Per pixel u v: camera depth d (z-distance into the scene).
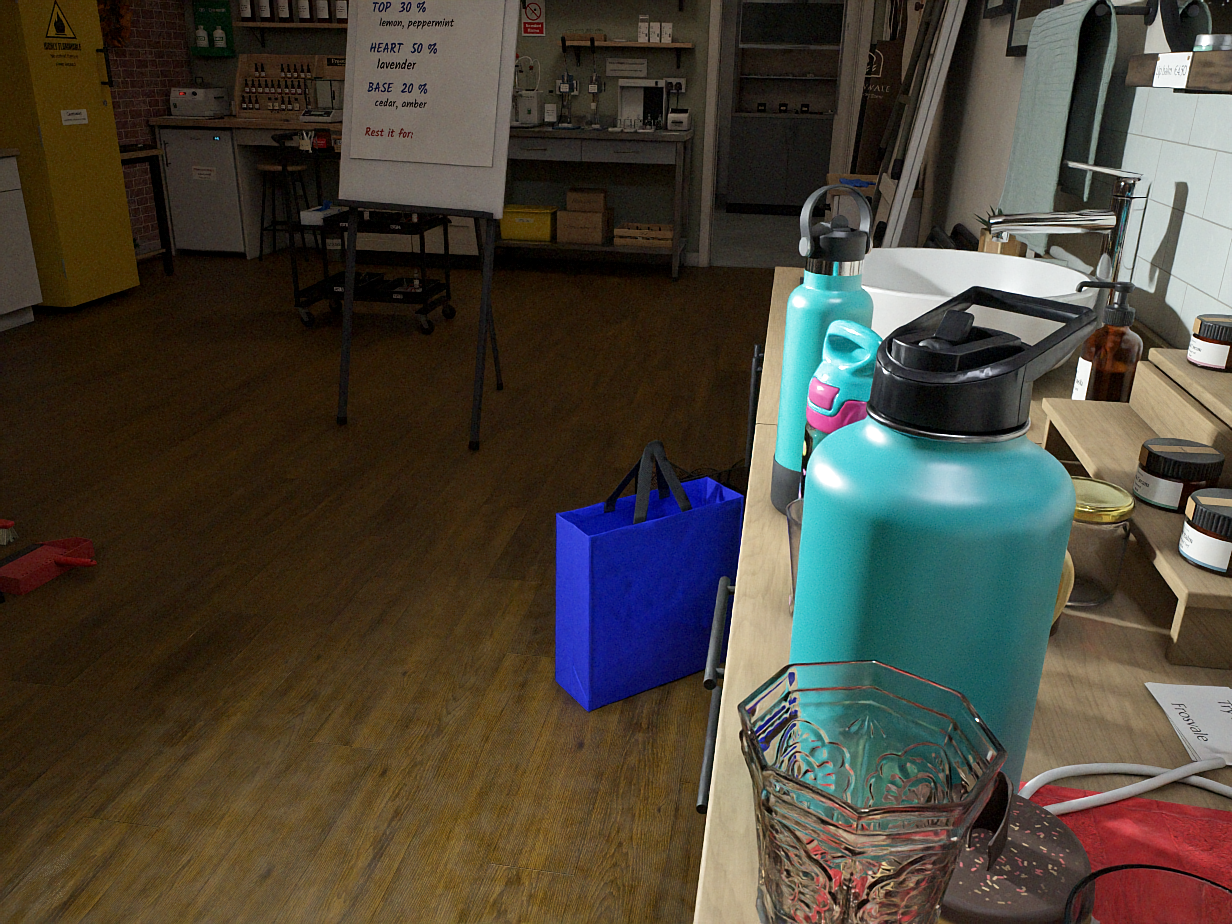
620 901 1.683
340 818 1.854
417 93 3.502
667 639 2.228
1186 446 0.818
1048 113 1.621
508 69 3.361
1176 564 0.719
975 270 1.541
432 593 2.646
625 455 3.610
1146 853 0.533
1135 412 1.042
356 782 1.948
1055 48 1.635
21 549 2.832
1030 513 0.433
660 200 6.944
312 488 3.277
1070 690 0.680
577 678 2.190
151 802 1.884
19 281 5.042
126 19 6.314
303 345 4.911
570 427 3.877
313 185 7.303
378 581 2.701
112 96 6.348
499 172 3.422
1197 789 0.588
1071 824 0.553
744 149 9.400
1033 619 0.457
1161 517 0.795
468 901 1.677
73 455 3.506
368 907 1.661
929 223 3.673
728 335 5.258
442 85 3.460
